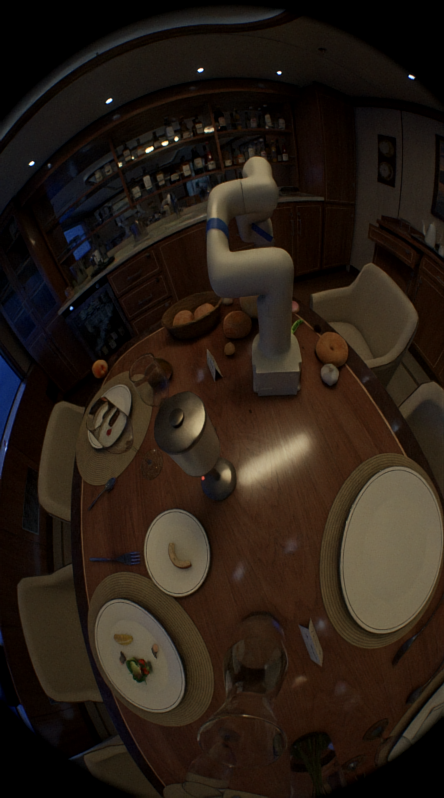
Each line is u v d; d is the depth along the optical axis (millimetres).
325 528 315
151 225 1518
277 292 323
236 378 538
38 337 1309
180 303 693
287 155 1233
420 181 455
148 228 1526
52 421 582
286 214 1410
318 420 429
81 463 511
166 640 242
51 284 1102
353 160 953
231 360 575
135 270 1349
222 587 305
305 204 1355
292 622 245
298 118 811
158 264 1403
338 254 1851
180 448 213
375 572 236
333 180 1162
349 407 424
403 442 343
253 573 309
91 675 251
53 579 392
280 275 300
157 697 165
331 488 351
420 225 747
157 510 404
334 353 461
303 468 386
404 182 627
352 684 128
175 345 673
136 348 733
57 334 1437
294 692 159
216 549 344
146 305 1609
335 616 226
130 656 222
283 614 257
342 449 383
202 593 304
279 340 406
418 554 210
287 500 363
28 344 1265
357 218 1474
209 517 378
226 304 711
